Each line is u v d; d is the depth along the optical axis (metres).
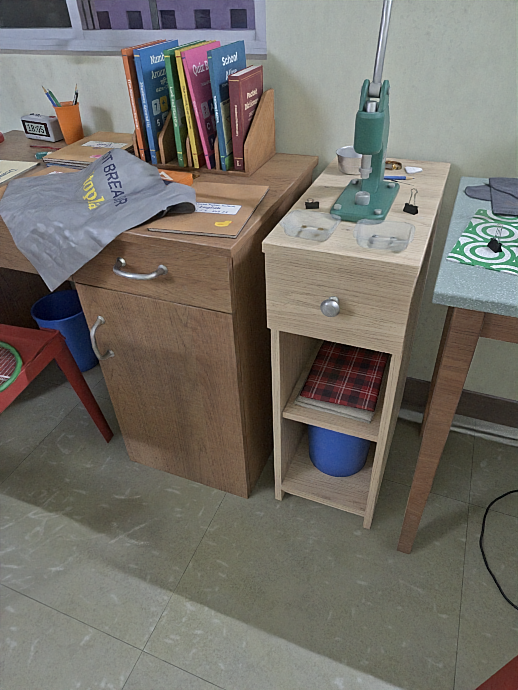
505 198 0.945
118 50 1.345
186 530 1.245
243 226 0.894
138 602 1.108
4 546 1.227
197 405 1.147
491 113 1.033
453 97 1.042
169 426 1.244
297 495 1.312
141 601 1.109
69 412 1.592
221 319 0.955
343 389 1.111
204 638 1.044
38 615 1.093
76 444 1.483
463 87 1.025
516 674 0.673
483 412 1.481
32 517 1.290
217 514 1.278
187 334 1.017
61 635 1.058
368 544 1.198
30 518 1.288
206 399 1.121
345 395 1.096
